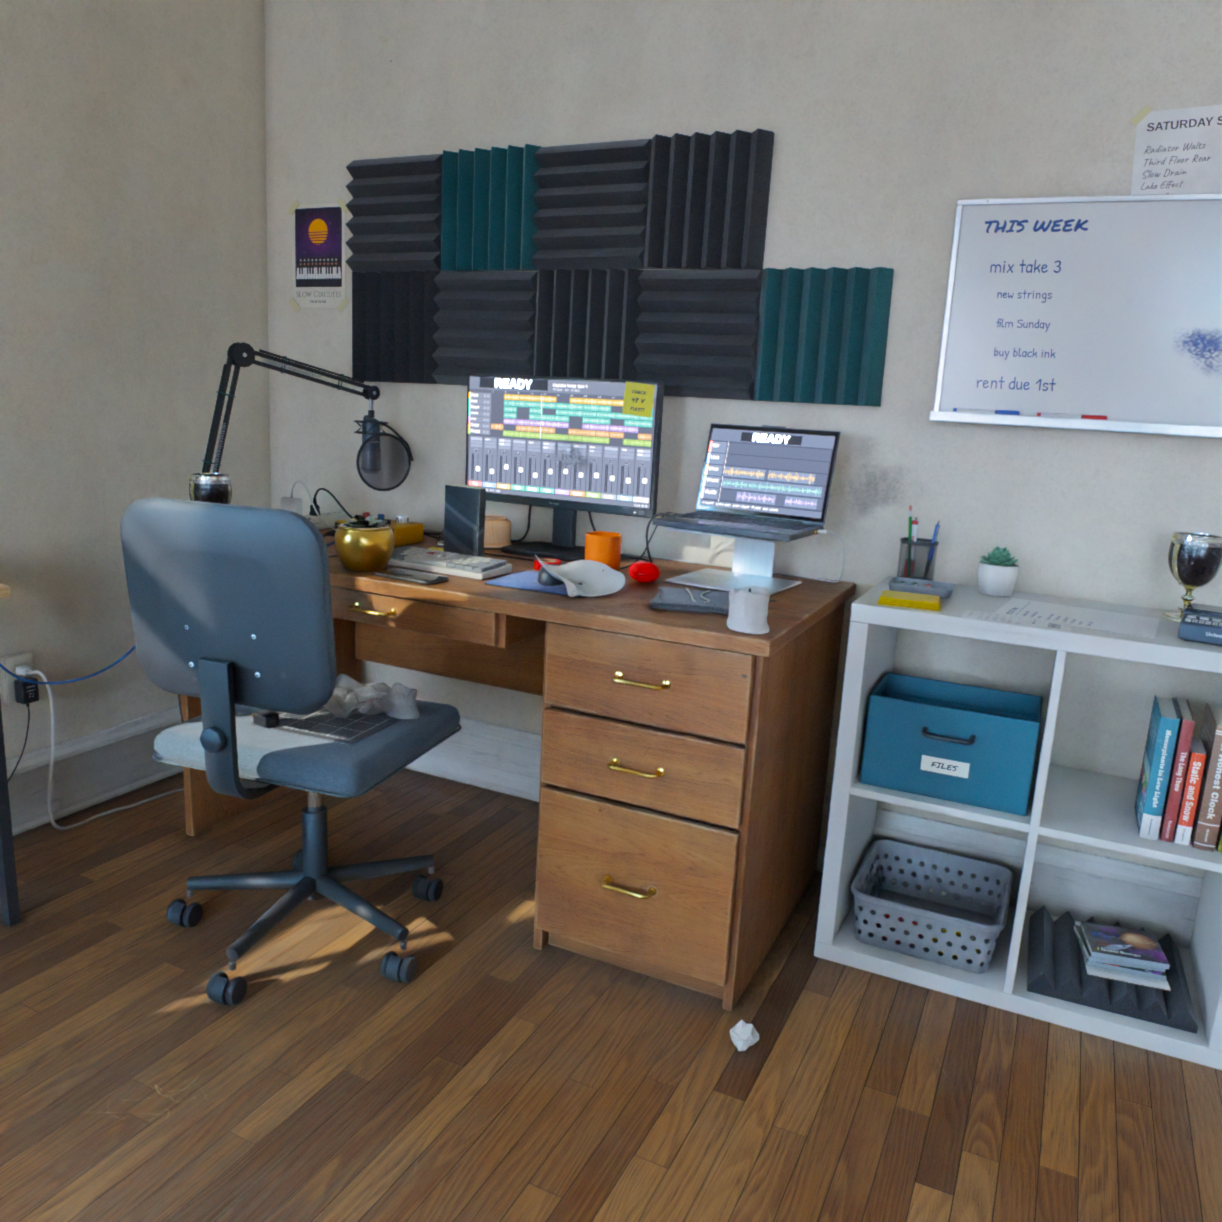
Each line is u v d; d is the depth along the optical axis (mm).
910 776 1952
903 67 2077
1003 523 2147
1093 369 2009
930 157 2085
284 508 2577
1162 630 1808
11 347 2254
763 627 1721
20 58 2174
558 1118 1564
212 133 2671
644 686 1770
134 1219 1325
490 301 2560
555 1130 1538
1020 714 1985
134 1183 1385
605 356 2439
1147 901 2135
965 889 2222
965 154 2055
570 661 1869
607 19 2340
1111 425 1965
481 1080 1642
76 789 2560
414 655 2845
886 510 2252
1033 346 2050
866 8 2089
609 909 1926
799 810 2163
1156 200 1908
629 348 2421
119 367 2517
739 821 1777
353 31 2651
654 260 2357
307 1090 1594
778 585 2164
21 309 2263
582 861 1934
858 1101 1638
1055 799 1965
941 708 1903
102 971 1880
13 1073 1589
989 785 1890
